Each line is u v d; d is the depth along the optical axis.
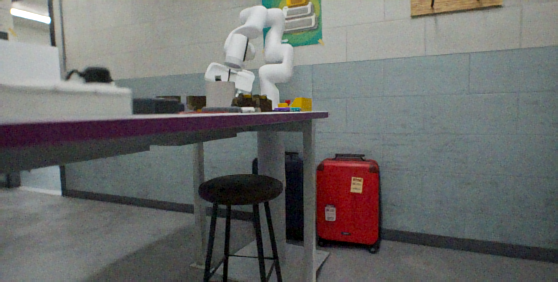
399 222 1.946
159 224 2.329
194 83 2.466
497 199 1.735
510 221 1.719
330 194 1.828
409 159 1.895
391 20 1.875
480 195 1.765
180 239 2.047
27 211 2.692
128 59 2.716
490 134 1.724
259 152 1.619
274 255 1.336
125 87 2.755
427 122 1.842
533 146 1.653
